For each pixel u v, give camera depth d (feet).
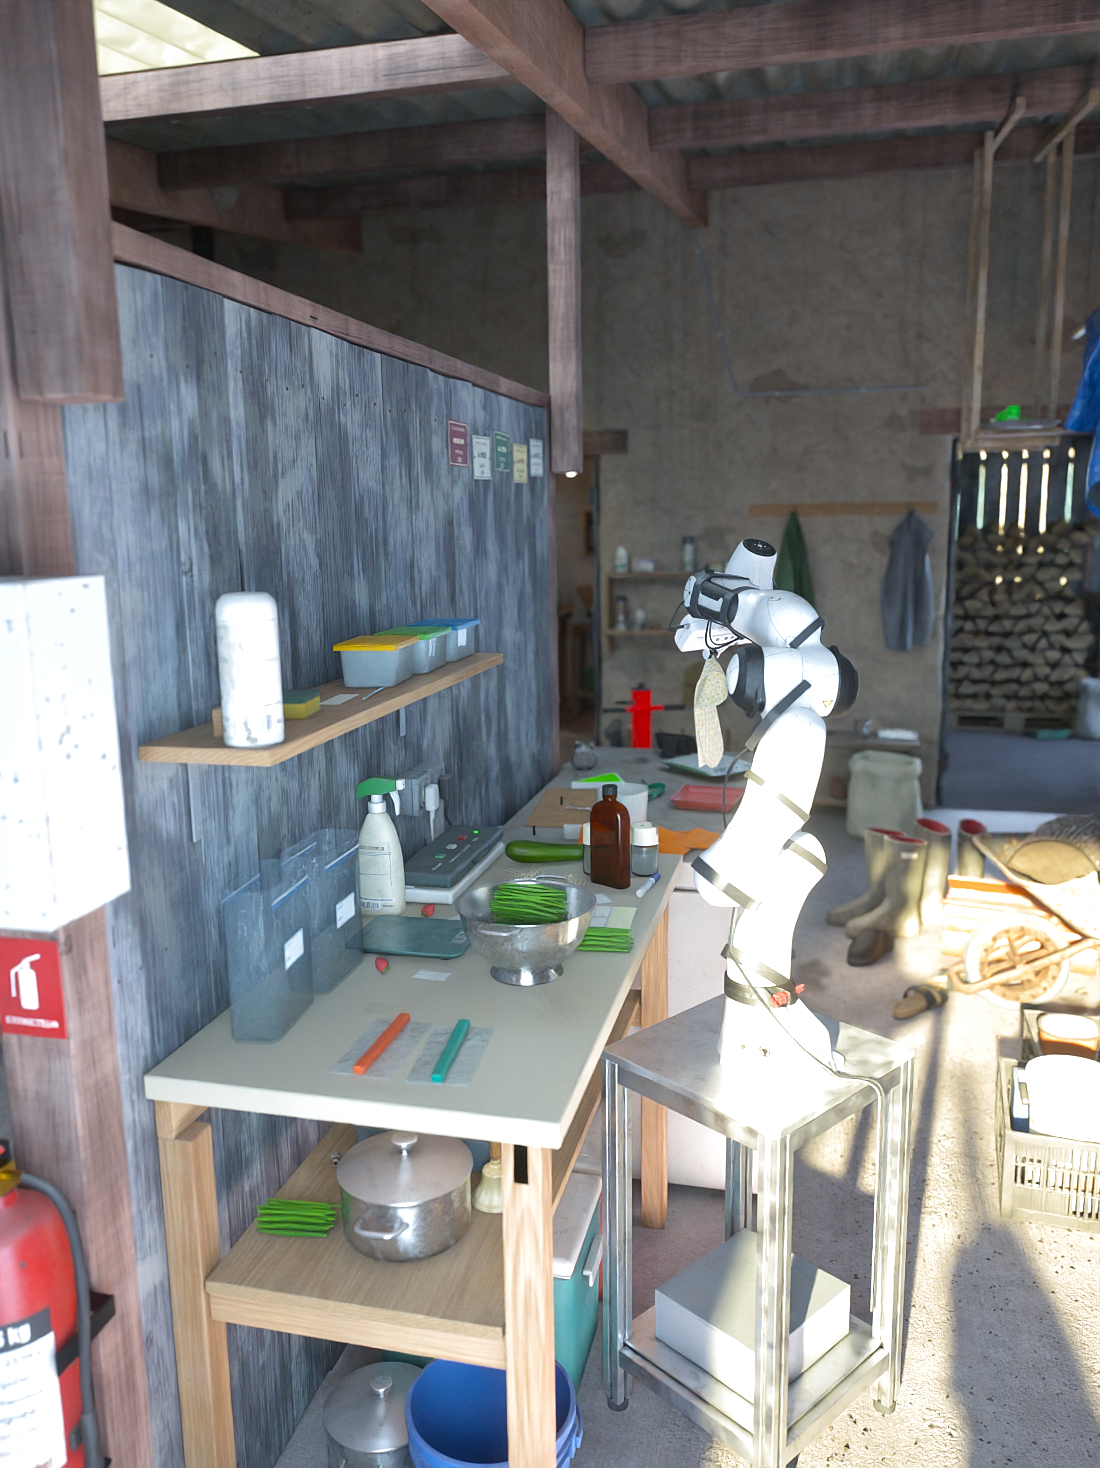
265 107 11.097
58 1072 4.768
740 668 6.115
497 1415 6.497
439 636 7.513
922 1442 6.784
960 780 23.408
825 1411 6.445
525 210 20.898
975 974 12.540
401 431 8.106
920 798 21.055
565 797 10.763
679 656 21.676
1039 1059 9.218
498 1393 6.479
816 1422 6.390
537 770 12.116
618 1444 6.806
